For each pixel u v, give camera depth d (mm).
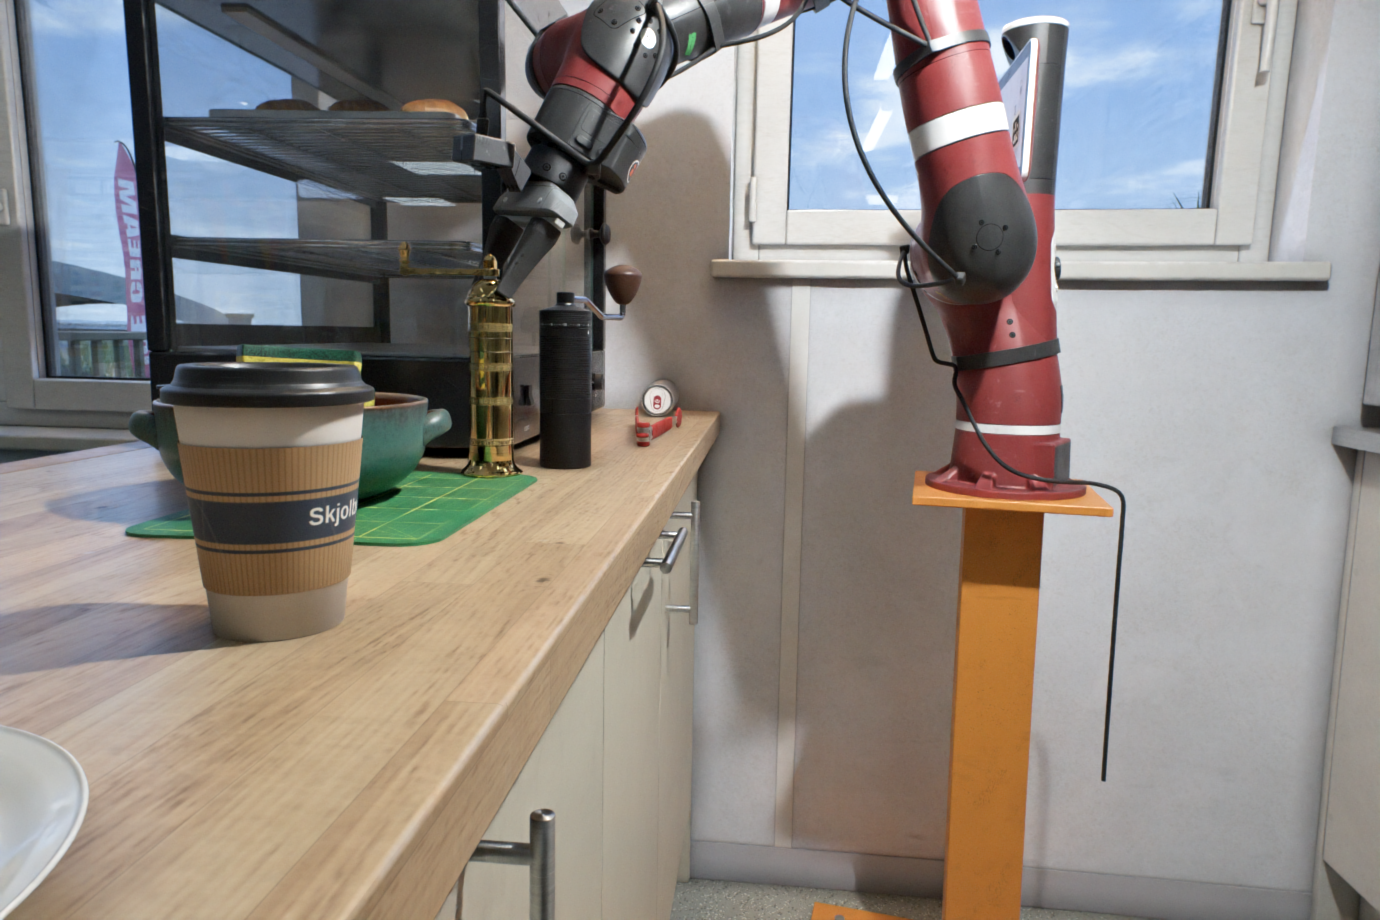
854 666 1739
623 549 632
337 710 351
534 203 867
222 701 359
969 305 1237
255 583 417
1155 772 1706
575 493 821
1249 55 1621
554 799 628
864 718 1749
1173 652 1675
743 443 1707
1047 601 1687
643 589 1034
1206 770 1696
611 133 875
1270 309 1586
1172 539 1650
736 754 1785
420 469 944
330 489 426
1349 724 1601
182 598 491
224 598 422
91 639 427
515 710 374
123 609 471
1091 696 1700
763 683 1761
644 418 1535
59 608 472
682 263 1677
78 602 482
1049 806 1734
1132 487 1646
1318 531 1624
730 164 1646
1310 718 1666
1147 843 1724
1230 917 1721
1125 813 1721
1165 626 1671
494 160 839
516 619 463
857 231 1723
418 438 746
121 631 438
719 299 1678
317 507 423
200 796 287
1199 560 1650
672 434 1304
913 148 1074
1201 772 1697
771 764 1780
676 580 1394
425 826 279
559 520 704
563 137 865
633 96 890
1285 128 1644
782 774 1778
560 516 719
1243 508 1632
